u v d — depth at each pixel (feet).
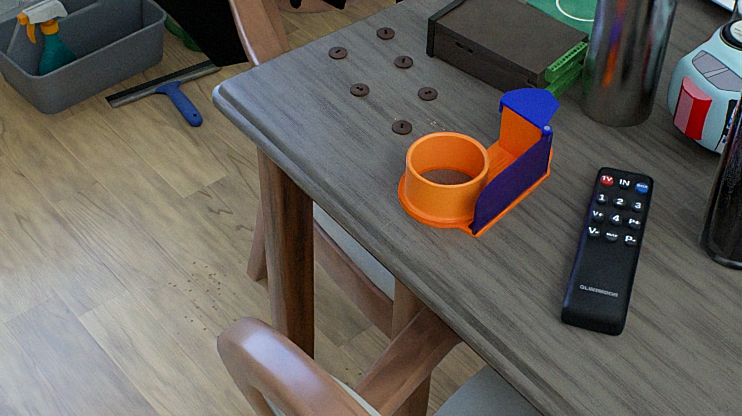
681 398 2.886
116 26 7.824
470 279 3.170
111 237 6.684
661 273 3.194
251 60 4.567
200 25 5.639
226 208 6.869
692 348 3.002
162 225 6.759
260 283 6.434
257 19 4.699
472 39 3.739
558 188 3.442
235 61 5.742
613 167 3.512
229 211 6.851
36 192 6.953
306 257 4.324
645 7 3.319
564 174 3.487
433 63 3.885
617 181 3.354
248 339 2.378
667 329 3.048
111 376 5.955
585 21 4.043
